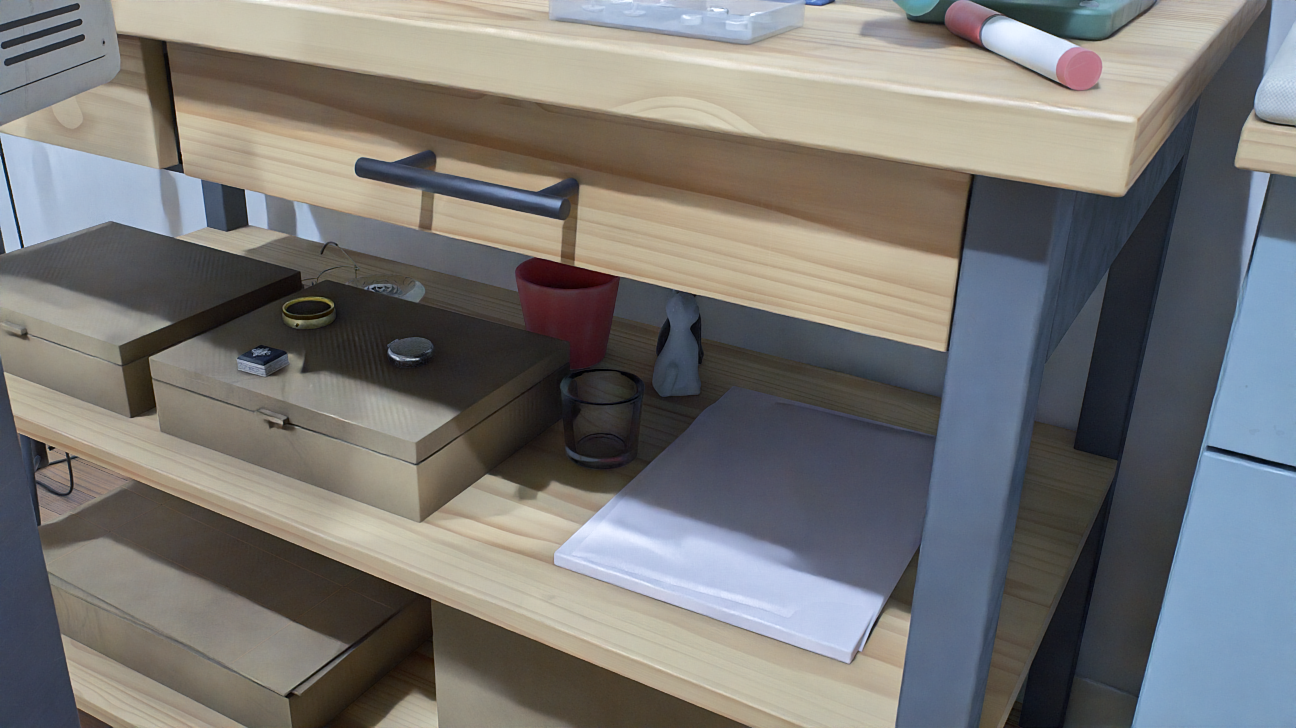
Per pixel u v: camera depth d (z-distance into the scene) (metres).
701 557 0.928
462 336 1.140
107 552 1.384
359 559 0.951
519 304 1.411
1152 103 0.507
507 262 1.507
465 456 1.021
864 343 1.298
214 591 1.322
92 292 1.216
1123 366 1.075
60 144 0.890
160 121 0.836
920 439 1.110
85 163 1.860
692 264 0.651
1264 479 0.654
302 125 0.760
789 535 0.959
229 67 0.774
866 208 0.589
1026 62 0.550
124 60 0.822
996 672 0.833
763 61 0.561
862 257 0.600
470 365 1.083
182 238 1.587
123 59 0.822
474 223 0.718
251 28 0.704
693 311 1.167
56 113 0.879
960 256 0.576
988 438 0.595
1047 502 1.038
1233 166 1.056
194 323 1.174
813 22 0.664
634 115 0.596
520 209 0.642
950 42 0.618
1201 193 1.077
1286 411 0.635
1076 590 1.176
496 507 1.009
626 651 0.843
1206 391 1.135
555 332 1.226
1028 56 0.546
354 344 1.118
